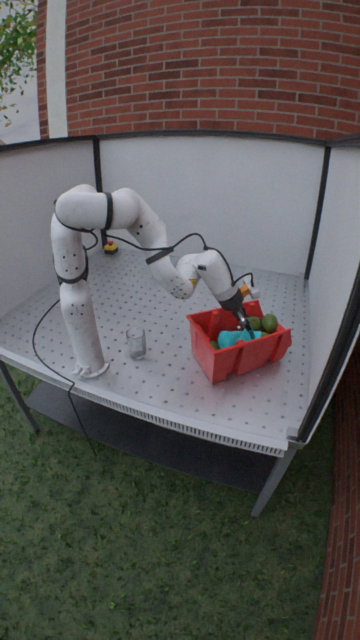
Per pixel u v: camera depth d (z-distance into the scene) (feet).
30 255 4.286
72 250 2.324
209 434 2.548
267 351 3.075
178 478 4.282
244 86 4.184
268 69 3.889
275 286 4.893
